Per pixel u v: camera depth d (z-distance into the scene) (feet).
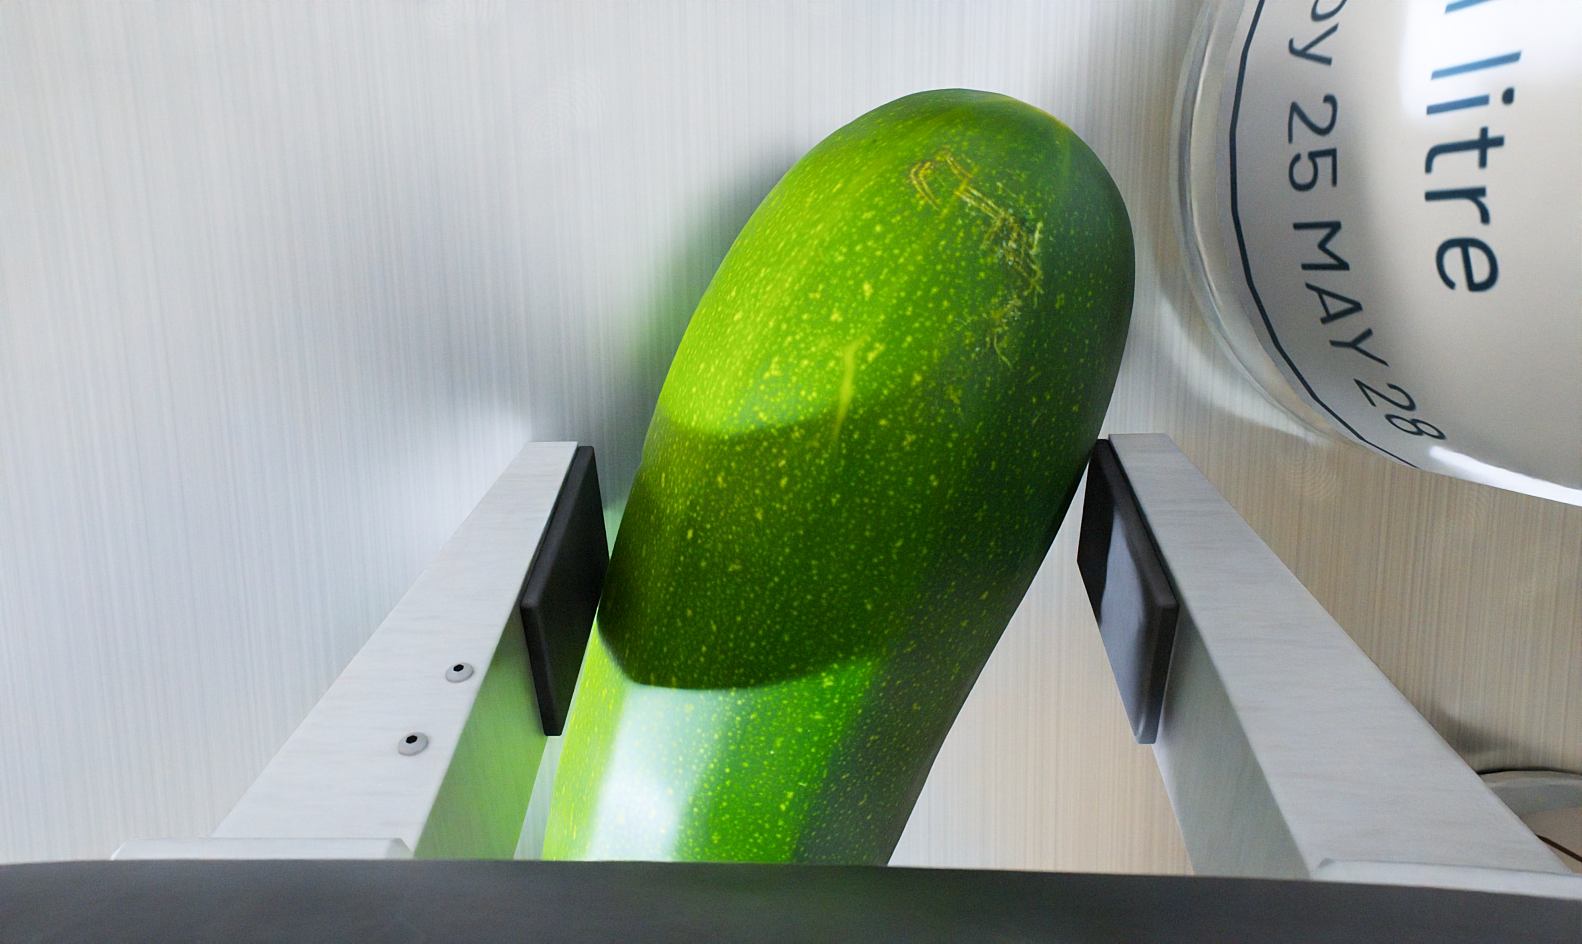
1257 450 0.598
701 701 0.405
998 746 0.597
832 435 0.372
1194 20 0.551
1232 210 0.504
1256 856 0.299
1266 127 0.475
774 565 0.385
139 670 0.502
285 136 0.478
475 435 0.514
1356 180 0.431
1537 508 0.639
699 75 0.508
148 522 0.492
